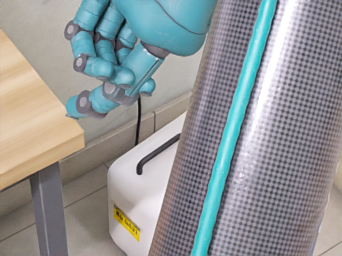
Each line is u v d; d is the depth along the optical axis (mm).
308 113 389
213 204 386
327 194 409
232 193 390
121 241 1677
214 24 409
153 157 1553
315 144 393
